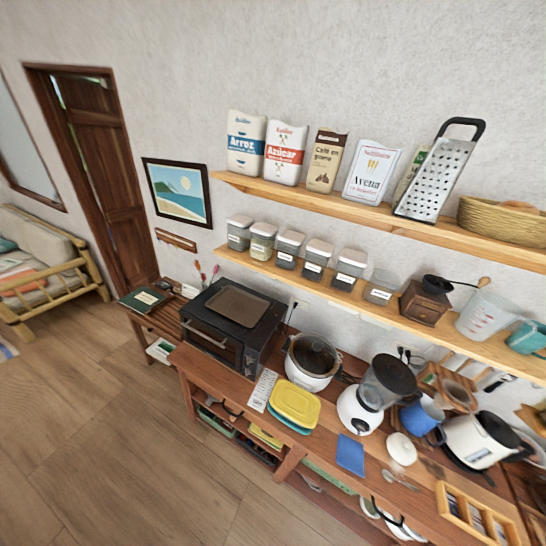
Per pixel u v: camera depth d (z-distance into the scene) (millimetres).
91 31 907
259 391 902
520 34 453
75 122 1454
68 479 1180
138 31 817
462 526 636
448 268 732
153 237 1457
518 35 454
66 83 1361
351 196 631
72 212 1832
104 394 1558
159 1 734
